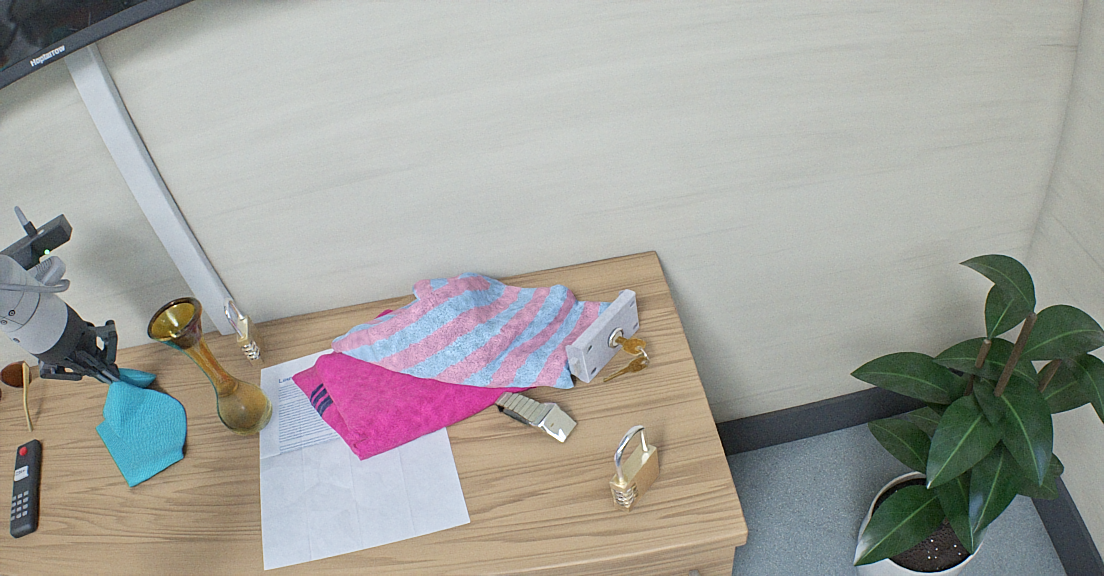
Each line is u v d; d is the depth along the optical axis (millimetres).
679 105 713
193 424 734
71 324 599
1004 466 636
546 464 630
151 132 656
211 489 655
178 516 629
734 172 780
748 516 1076
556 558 551
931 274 933
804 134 750
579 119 715
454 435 673
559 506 592
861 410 1137
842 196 818
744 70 689
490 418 684
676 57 673
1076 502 826
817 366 1049
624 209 803
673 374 690
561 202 787
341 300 855
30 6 466
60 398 807
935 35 664
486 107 695
